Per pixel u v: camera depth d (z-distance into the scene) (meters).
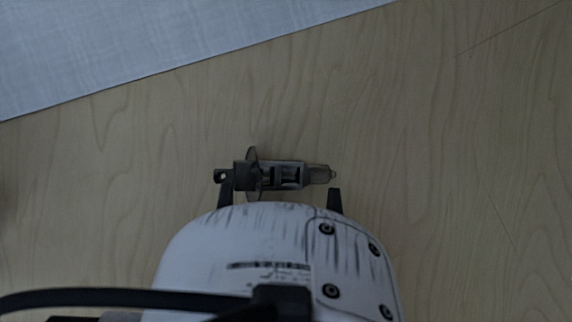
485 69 0.214
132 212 0.205
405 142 0.215
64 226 0.203
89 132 0.199
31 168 0.198
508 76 0.216
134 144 0.202
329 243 0.135
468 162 0.219
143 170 0.203
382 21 0.206
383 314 0.123
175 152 0.204
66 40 0.192
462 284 0.226
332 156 0.212
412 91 0.212
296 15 0.201
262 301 0.092
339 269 0.128
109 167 0.202
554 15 0.215
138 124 0.201
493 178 0.221
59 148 0.198
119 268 0.207
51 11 0.190
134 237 0.206
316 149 0.210
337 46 0.206
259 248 0.130
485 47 0.213
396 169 0.216
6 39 0.190
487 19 0.211
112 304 0.096
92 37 0.193
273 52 0.203
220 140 0.205
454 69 0.213
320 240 0.135
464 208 0.222
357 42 0.206
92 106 0.198
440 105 0.214
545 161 0.223
